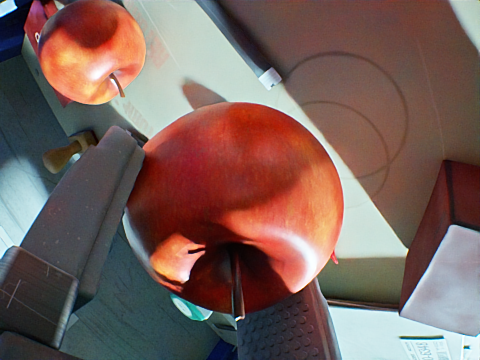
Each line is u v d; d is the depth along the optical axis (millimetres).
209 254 73
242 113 71
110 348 435
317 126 150
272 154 63
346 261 199
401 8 93
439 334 166
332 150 153
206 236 60
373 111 127
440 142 116
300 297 95
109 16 132
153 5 156
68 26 121
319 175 67
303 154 67
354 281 208
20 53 310
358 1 101
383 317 191
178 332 554
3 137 345
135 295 494
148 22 166
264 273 77
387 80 115
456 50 89
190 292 76
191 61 168
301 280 73
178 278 70
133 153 61
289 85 144
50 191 400
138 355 474
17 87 363
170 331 540
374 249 177
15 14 303
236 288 66
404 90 113
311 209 63
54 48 122
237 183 59
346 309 210
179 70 178
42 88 318
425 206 139
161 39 169
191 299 77
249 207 58
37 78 311
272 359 86
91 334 414
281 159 63
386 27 101
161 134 75
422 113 114
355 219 172
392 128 126
